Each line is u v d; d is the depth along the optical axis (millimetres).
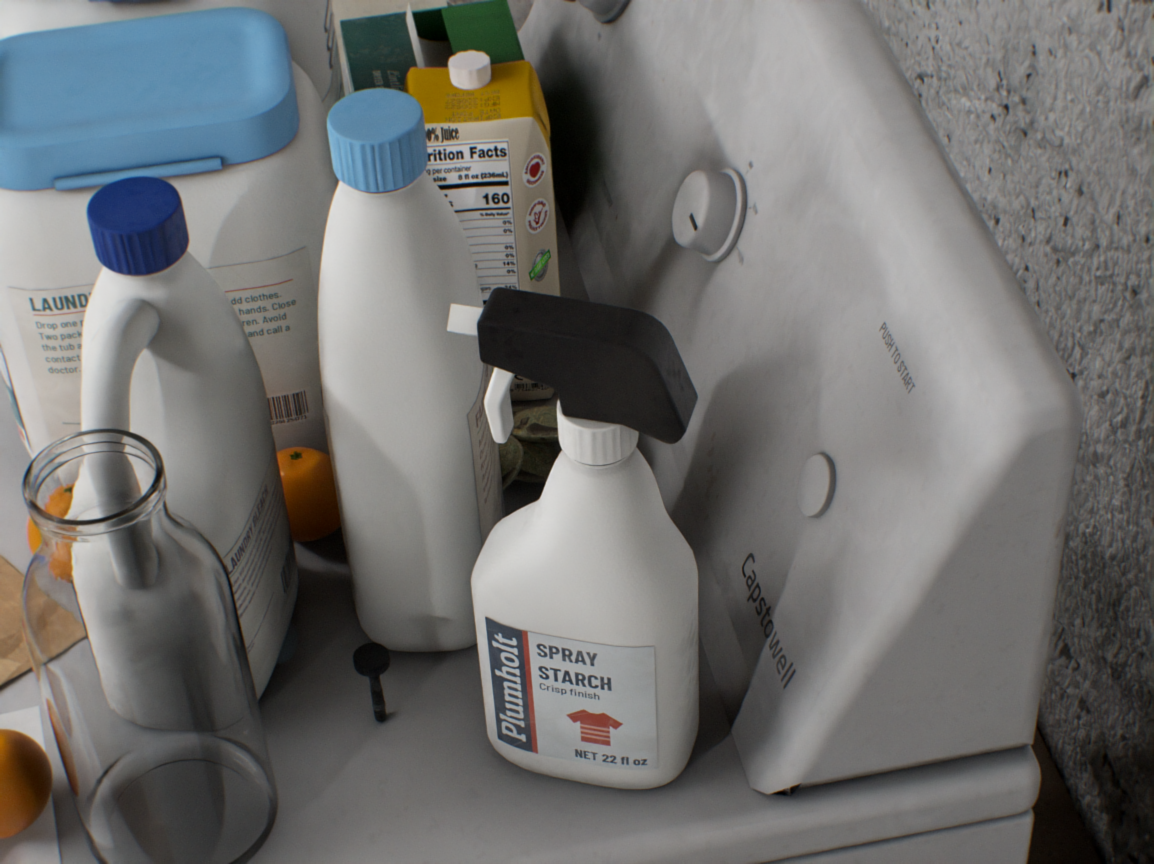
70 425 1191
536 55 1489
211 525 1046
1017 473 947
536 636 1011
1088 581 2068
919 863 1111
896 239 1035
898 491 1002
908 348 1011
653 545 979
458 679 1135
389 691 1131
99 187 1105
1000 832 1106
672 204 1262
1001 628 1015
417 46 1396
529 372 926
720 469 1162
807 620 1058
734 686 1111
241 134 1099
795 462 1091
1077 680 2159
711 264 1206
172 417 1039
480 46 1410
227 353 1036
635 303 1288
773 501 1105
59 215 1105
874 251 1051
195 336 1021
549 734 1057
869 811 1073
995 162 2086
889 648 1010
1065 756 2204
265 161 1114
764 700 1085
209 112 1100
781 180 1146
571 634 1004
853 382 1051
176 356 1022
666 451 1222
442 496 1062
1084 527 2031
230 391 1043
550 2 1480
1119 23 1752
